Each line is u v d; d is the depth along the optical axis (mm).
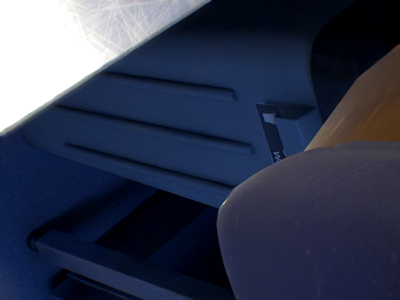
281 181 55
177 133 1026
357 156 53
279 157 917
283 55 833
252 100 897
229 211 59
